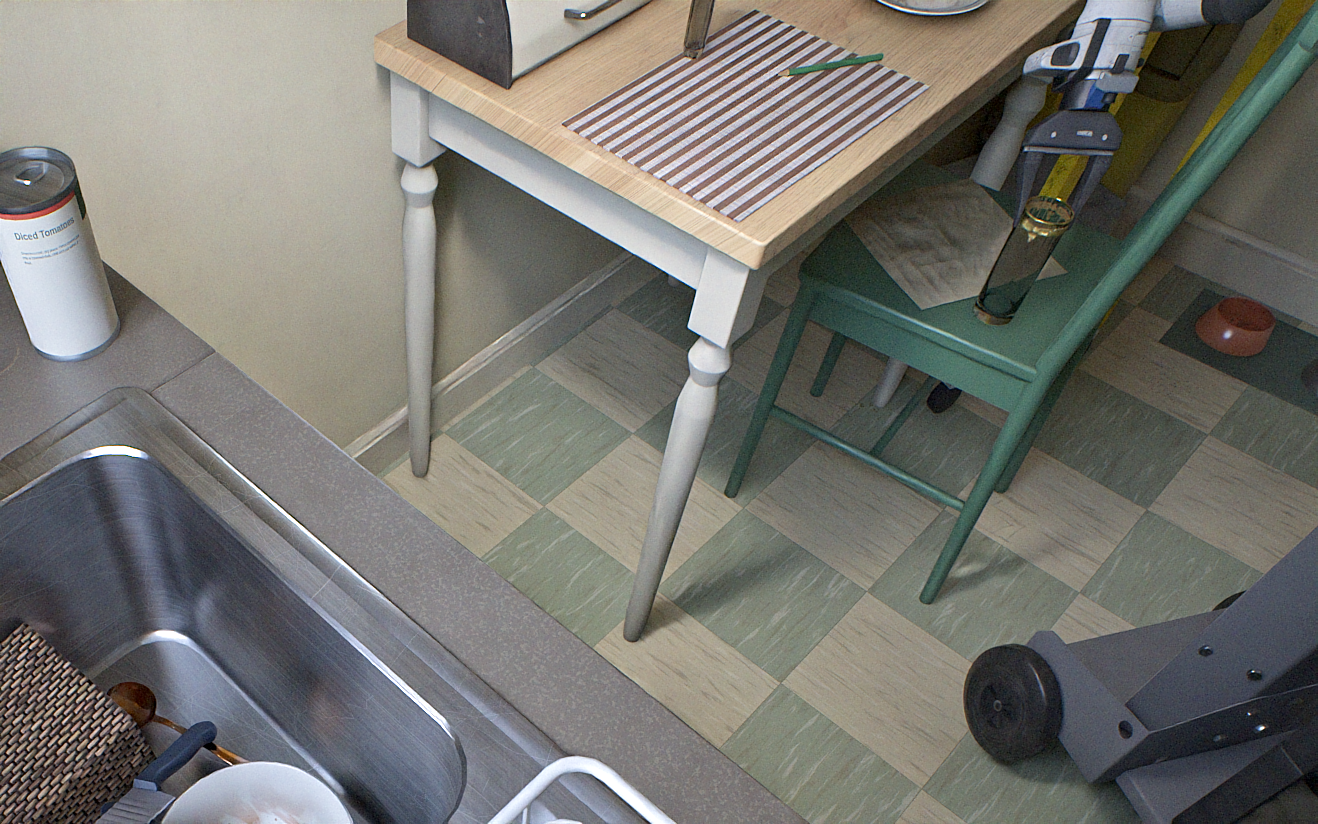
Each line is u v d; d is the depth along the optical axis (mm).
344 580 599
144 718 759
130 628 789
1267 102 1061
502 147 1296
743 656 1712
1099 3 1196
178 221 1288
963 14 1302
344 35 1301
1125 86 1177
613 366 2100
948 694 1666
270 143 1318
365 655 576
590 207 1246
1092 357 2091
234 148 1283
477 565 608
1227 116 1346
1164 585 1777
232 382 698
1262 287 2153
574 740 544
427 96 1337
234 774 668
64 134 1112
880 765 1599
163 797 655
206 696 773
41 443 664
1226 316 2133
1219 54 1901
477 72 1243
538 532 1864
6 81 1035
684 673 1696
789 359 1631
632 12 1323
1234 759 1438
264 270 1443
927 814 1553
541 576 1810
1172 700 1395
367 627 582
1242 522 1849
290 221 1423
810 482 1920
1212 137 1368
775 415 1722
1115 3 1184
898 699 1663
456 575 605
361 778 691
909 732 1630
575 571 1814
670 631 1742
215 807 679
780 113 1186
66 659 686
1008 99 1545
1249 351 2069
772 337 2141
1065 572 1796
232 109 1247
